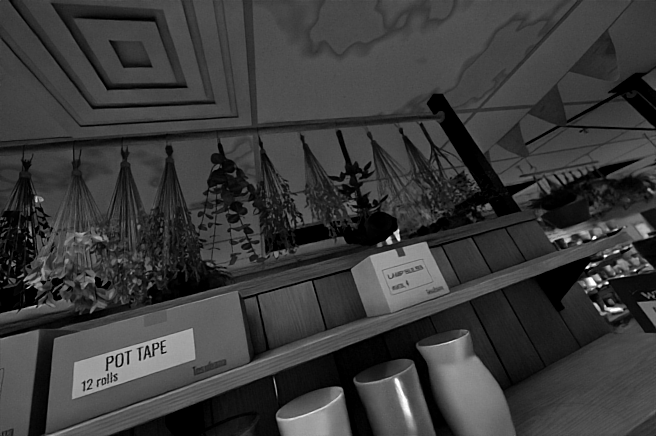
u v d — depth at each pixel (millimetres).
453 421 403
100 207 1187
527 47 1060
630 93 1516
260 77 828
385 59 907
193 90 779
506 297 749
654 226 5239
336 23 744
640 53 1343
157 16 603
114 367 360
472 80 1146
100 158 934
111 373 357
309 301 627
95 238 573
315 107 1016
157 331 389
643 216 5356
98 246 594
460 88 1172
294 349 398
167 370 371
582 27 1049
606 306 4054
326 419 337
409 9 770
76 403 336
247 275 3211
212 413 507
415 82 1053
